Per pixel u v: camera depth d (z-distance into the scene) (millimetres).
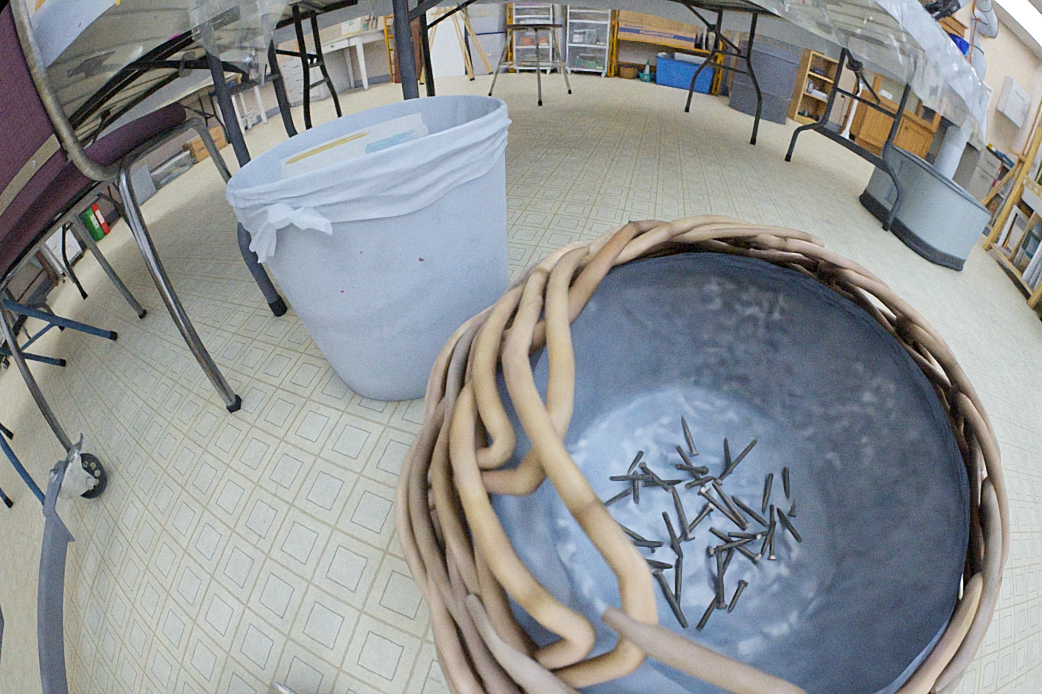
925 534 218
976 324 642
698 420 433
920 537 221
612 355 416
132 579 251
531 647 143
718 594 305
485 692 134
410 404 465
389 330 363
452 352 265
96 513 290
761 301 401
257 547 328
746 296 404
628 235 258
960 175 1748
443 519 171
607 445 406
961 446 200
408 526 199
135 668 169
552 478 148
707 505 365
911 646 149
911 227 843
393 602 313
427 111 391
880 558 249
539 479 157
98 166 169
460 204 311
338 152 358
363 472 403
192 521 331
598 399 418
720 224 285
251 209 225
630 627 111
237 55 845
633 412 427
